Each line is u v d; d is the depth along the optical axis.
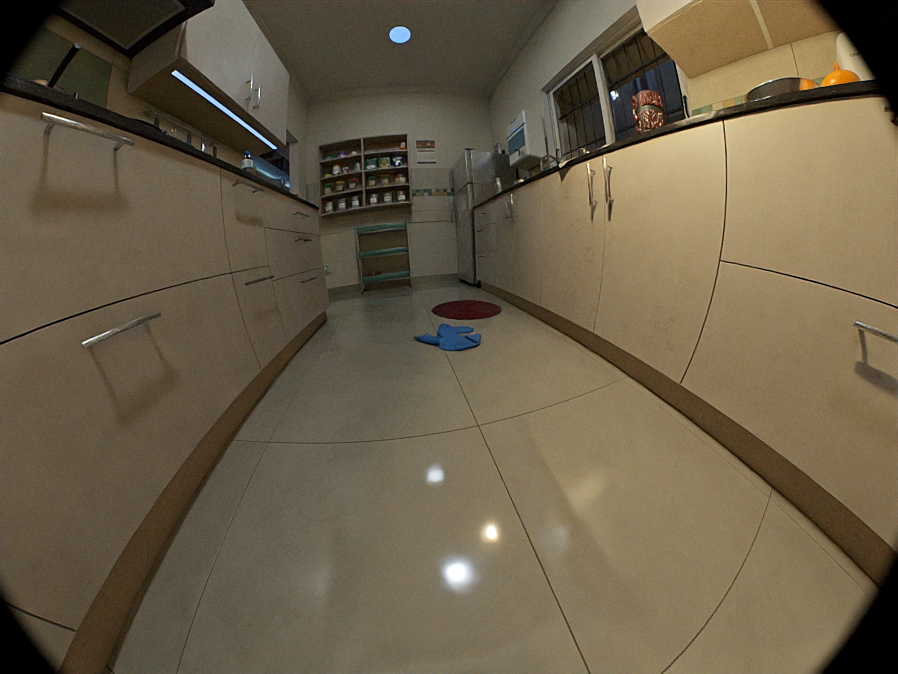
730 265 0.196
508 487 0.344
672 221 0.319
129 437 0.115
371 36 0.709
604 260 0.624
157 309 0.211
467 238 2.108
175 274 0.253
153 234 0.175
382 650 0.091
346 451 0.443
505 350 0.887
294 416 0.544
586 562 0.172
